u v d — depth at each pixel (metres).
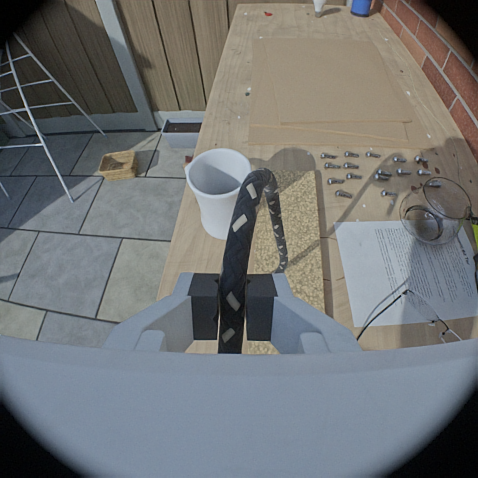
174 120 1.763
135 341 0.058
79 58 1.482
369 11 0.879
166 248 1.395
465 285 0.349
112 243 1.436
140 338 0.058
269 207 0.184
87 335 1.174
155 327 0.066
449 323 0.324
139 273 1.328
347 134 0.520
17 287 1.324
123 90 1.676
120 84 1.637
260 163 0.504
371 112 0.536
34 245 1.465
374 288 0.361
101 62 1.515
